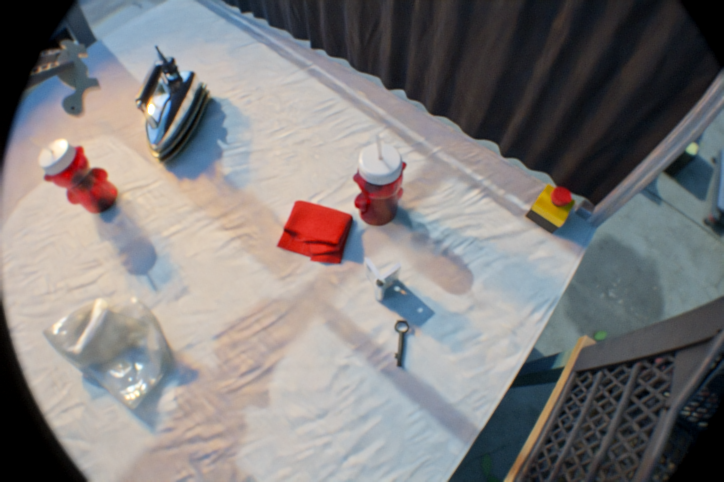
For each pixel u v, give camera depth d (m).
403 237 0.668
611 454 0.304
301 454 0.486
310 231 0.650
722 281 1.431
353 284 0.619
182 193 0.704
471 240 0.669
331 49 0.912
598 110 0.569
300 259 0.639
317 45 0.941
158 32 1.006
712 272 1.453
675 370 0.295
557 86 0.585
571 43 0.509
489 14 0.572
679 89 0.450
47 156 0.534
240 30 1.002
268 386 0.532
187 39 0.981
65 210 0.676
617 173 0.629
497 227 0.685
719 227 1.583
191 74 0.767
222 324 0.576
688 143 0.448
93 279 0.604
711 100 0.382
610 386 0.390
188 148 0.764
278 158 0.755
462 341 0.575
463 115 0.781
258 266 0.630
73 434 0.468
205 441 0.487
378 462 0.485
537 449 0.441
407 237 0.669
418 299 0.609
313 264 0.635
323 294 0.608
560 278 0.636
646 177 0.538
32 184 0.709
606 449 0.315
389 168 0.533
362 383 0.539
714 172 1.775
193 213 0.681
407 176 0.741
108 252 0.632
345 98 0.854
